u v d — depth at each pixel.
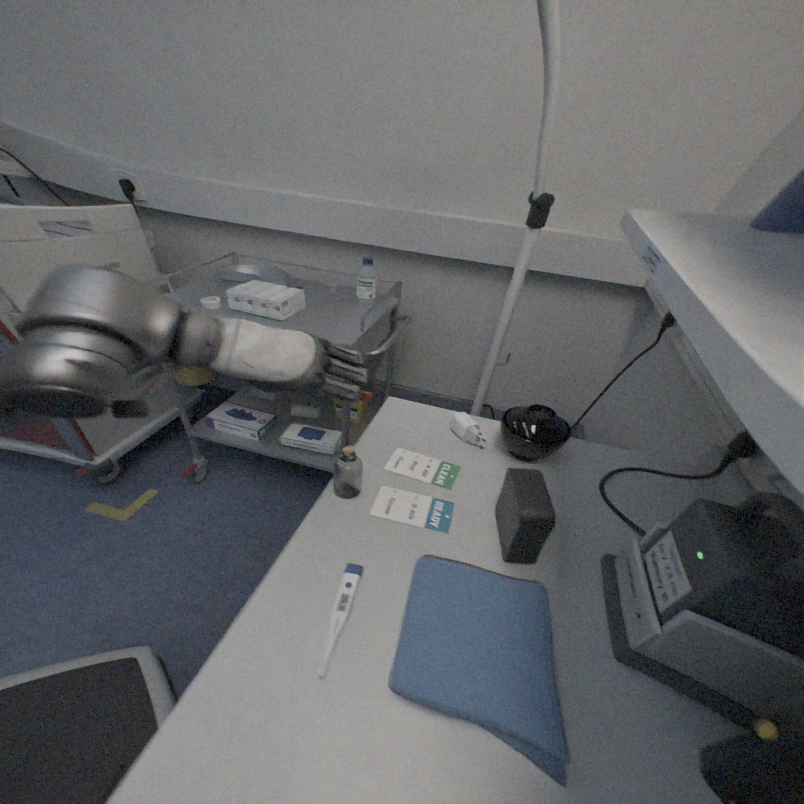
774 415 0.148
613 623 0.463
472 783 0.371
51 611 1.260
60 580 1.324
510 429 0.658
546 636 0.447
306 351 0.404
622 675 0.440
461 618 0.452
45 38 1.344
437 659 0.417
